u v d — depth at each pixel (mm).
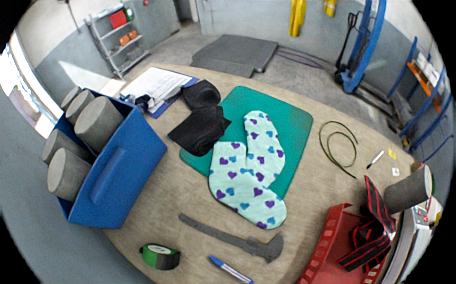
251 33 2491
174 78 557
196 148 365
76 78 1676
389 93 1476
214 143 376
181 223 282
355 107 1495
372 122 1334
